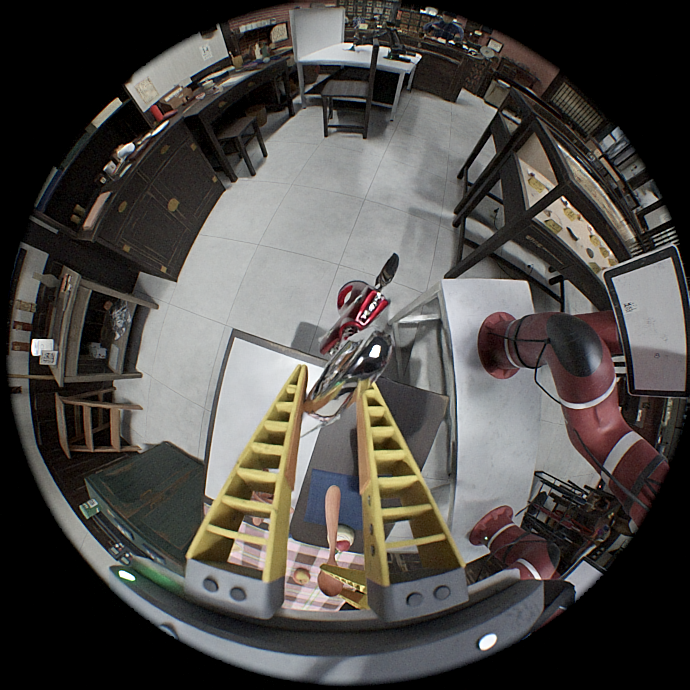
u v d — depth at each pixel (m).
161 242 0.977
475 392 0.547
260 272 1.313
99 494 0.349
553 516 0.837
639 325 0.119
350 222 1.367
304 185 1.382
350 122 1.481
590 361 0.197
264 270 1.315
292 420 0.078
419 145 1.483
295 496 0.479
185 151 0.750
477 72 1.207
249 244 1.326
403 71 0.833
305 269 1.326
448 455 1.269
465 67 0.918
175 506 0.657
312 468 0.489
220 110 0.717
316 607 0.423
